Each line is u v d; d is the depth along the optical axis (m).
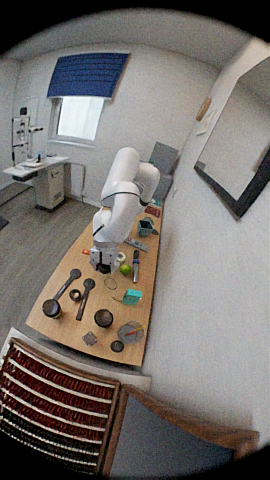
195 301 0.304
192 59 0.485
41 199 1.606
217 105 0.513
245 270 0.191
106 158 1.624
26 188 1.918
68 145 1.494
